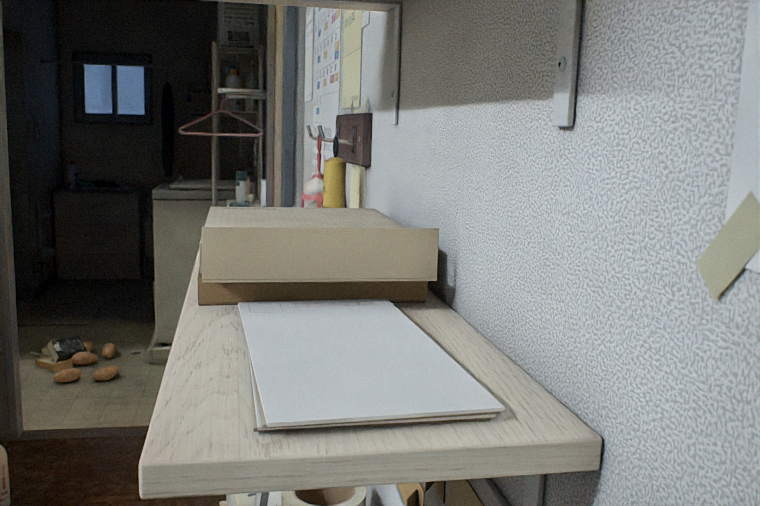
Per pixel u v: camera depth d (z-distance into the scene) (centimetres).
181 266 390.7
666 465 30.1
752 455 25.0
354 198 108.2
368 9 83.6
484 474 34.1
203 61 616.0
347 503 84.8
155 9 601.2
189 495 31.5
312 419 34.1
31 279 517.3
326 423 34.5
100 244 582.4
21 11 490.0
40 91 540.6
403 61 77.4
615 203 34.2
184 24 607.7
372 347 45.6
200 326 51.8
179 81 615.1
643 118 31.8
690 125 28.5
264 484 32.0
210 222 67.9
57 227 577.8
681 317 29.1
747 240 25.0
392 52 82.8
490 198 51.1
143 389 354.3
